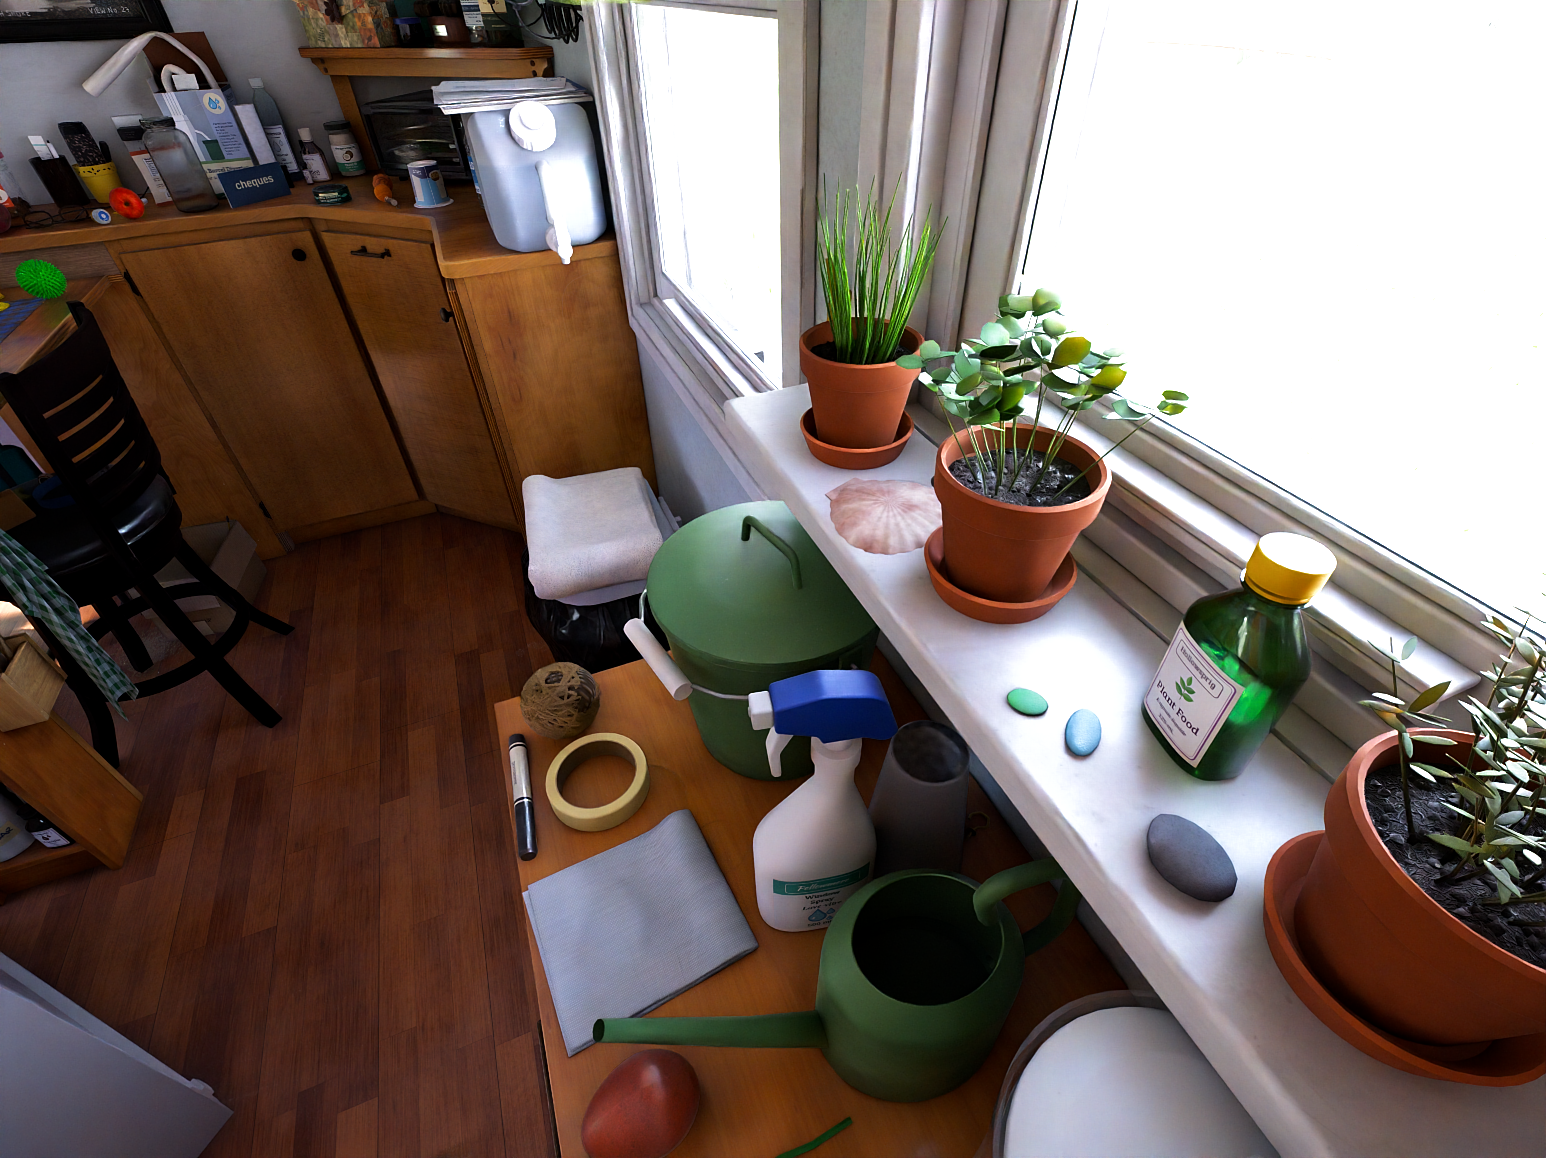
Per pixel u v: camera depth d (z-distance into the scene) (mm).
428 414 2146
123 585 1553
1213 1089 283
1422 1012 238
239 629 1804
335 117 2050
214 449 2125
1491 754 229
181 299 1867
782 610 567
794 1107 492
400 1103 1222
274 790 1702
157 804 1683
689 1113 457
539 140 1333
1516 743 189
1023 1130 279
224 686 1777
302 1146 1181
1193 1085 284
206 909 1488
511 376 1612
